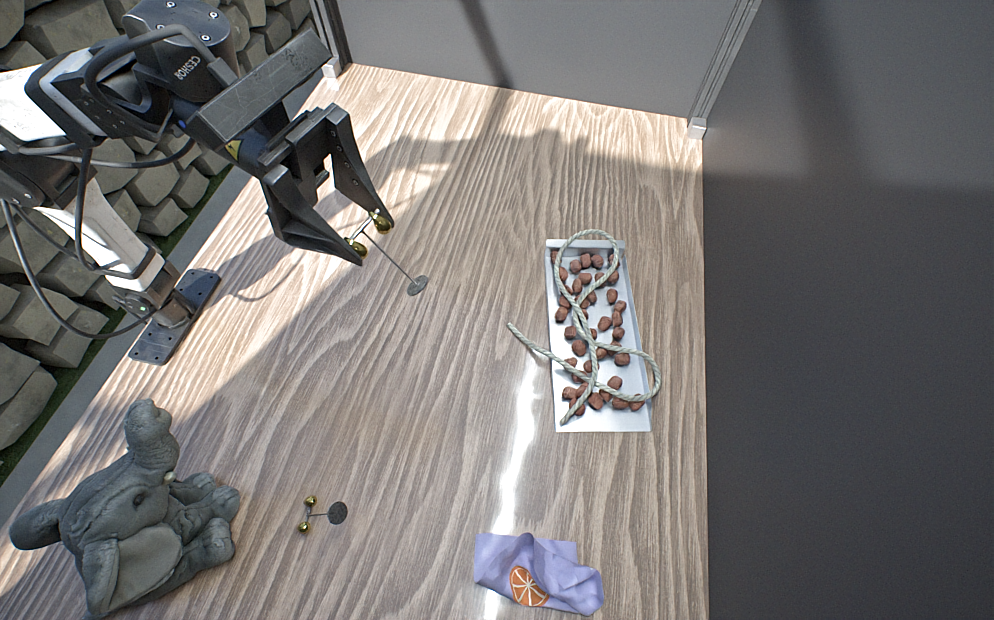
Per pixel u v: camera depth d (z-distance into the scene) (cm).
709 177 105.2
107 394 78.3
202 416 77.0
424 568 66.7
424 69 126.6
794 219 63.1
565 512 71.3
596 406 78.6
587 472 74.5
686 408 80.7
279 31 232.1
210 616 62.9
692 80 113.6
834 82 59.8
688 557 68.7
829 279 52.5
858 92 54.1
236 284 90.6
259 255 94.4
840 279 50.5
